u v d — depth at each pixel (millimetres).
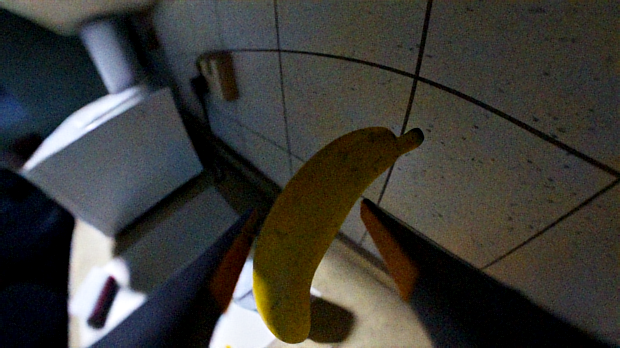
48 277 517
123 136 284
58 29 228
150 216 403
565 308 78
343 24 123
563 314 81
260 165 409
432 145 133
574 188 59
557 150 61
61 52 784
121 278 277
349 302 279
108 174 284
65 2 153
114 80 383
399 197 189
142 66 1017
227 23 212
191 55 368
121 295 251
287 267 76
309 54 165
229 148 505
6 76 550
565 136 55
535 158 73
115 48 340
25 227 533
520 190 89
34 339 379
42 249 602
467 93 91
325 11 123
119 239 346
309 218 76
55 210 671
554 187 69
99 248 320
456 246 158
